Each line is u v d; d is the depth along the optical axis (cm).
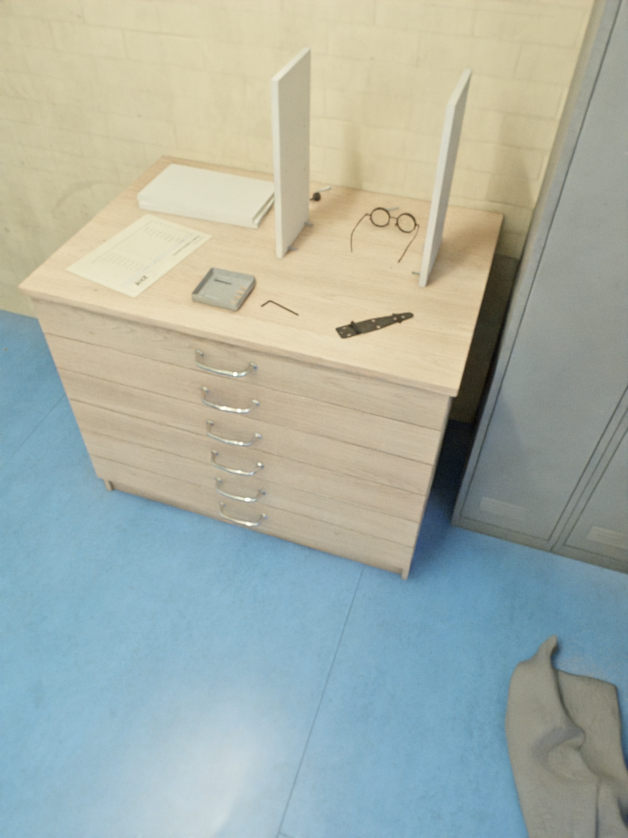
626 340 133.4
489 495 181.0
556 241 123.5
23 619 175.9
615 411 147.0
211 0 156.9
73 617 176.5
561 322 135.4
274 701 161.8
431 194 173.1
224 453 166.9
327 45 155.5
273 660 168.9
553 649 166.9
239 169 185.1
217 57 166.1
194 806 145.9
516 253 177.0
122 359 153.5
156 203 168.1
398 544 170.0
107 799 146.7
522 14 138.4
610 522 172.7
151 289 145.3
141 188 176.9
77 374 163.7
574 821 140.1
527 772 146.8
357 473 154.7
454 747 154.9
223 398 151.4
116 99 183.9
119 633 173.5
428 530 196.8
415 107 158.9
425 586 183.9
